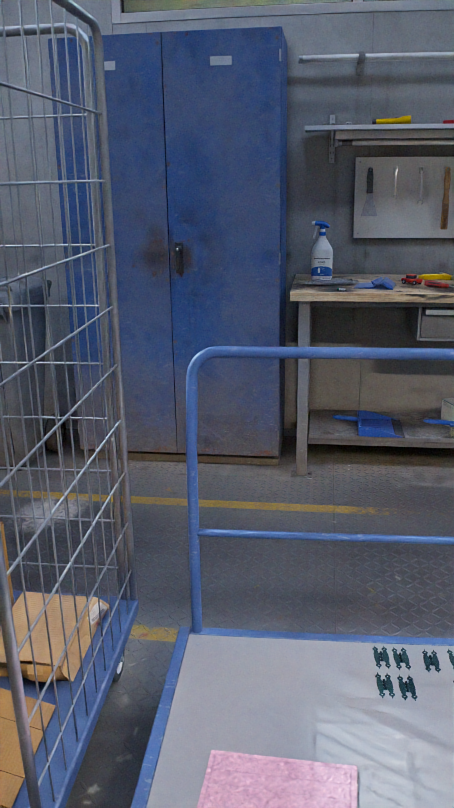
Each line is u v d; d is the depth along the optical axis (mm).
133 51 2853
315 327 3563
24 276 1147
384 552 2584
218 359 3216
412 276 3083
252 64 2806
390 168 3257
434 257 3374
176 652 1737
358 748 1429
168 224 3072
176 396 3301
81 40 1528
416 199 3284
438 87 3137
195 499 1701
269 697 1581
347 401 3660
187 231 3055
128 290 3174
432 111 3172
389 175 3268
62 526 2820
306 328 3034
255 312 3124
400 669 1661
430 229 3317
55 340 3784
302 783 1341
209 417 3311
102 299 1709
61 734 1357
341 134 3149
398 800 1301
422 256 3380
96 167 1545
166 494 3095
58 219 3575
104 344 1743
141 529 2788
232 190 2974
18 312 3082
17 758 1402
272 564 2519
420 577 2416
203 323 3173
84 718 1533
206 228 3039
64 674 1621
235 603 2291
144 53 2850
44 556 2595
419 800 1299
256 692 1597
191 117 2904
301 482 3192
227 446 3344
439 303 2933
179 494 3093
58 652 1633
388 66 3140
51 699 1592
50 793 1338
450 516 2845
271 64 2796
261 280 3076
